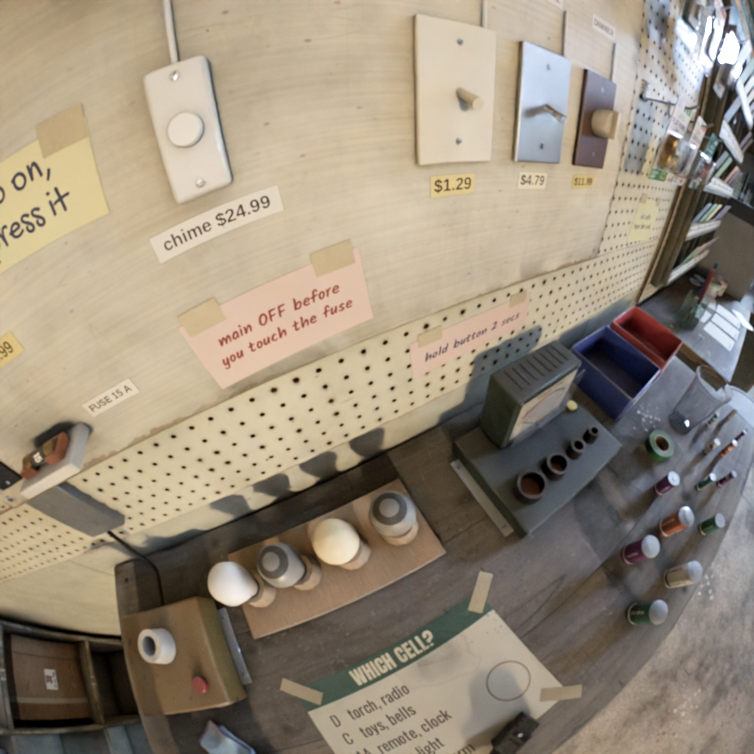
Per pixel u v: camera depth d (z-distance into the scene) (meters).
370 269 0.228
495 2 0.110
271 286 0.189
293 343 0.229
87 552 0.218
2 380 0.070
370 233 0.207
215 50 0.073
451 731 0.180
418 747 0.163
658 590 0.279
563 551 0.353
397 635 0.281
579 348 0.580
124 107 0.063
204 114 0.089
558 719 0.176
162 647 0.167
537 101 0.183
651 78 0.229
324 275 0.208
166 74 0.063
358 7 0.090
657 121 0.296
